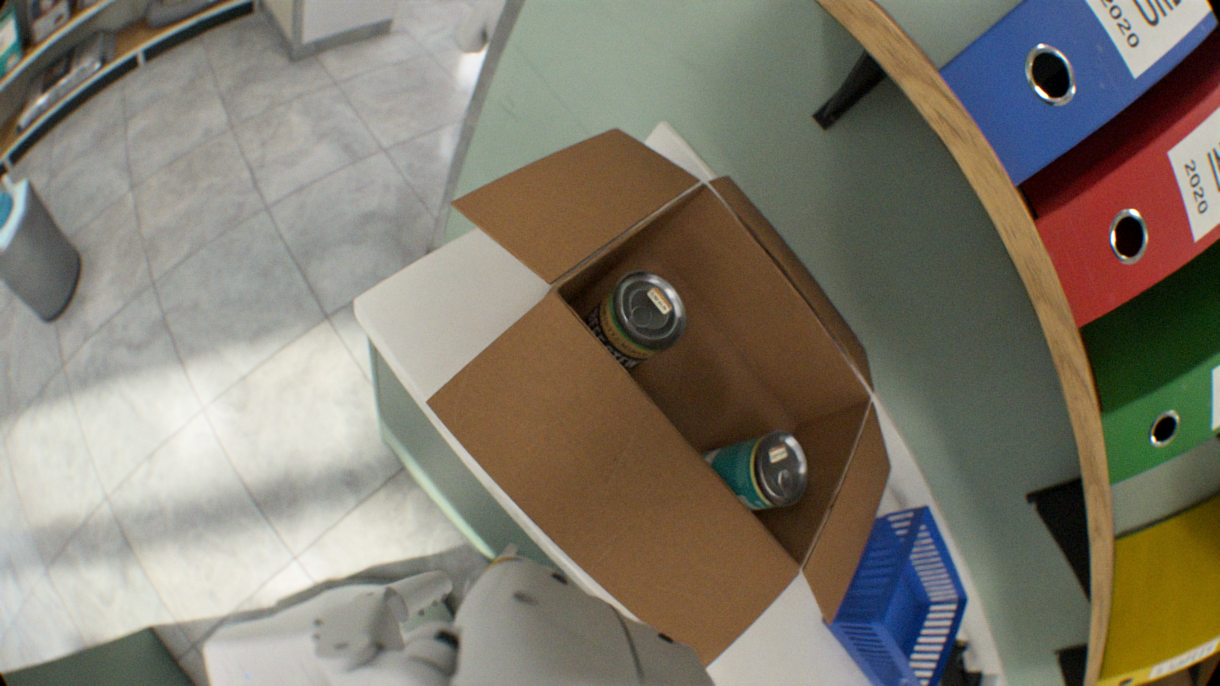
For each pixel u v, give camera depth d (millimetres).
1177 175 64
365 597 114
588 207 402
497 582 99
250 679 479
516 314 465
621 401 333
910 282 490
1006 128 150
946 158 376
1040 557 469
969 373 480
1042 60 138
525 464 313
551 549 394
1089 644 182
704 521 332
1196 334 88
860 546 435
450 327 427
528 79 717
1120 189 106
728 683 405
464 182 1027
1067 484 393
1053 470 415
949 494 586
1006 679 606
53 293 564
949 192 395
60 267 578
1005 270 383
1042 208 163
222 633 530
